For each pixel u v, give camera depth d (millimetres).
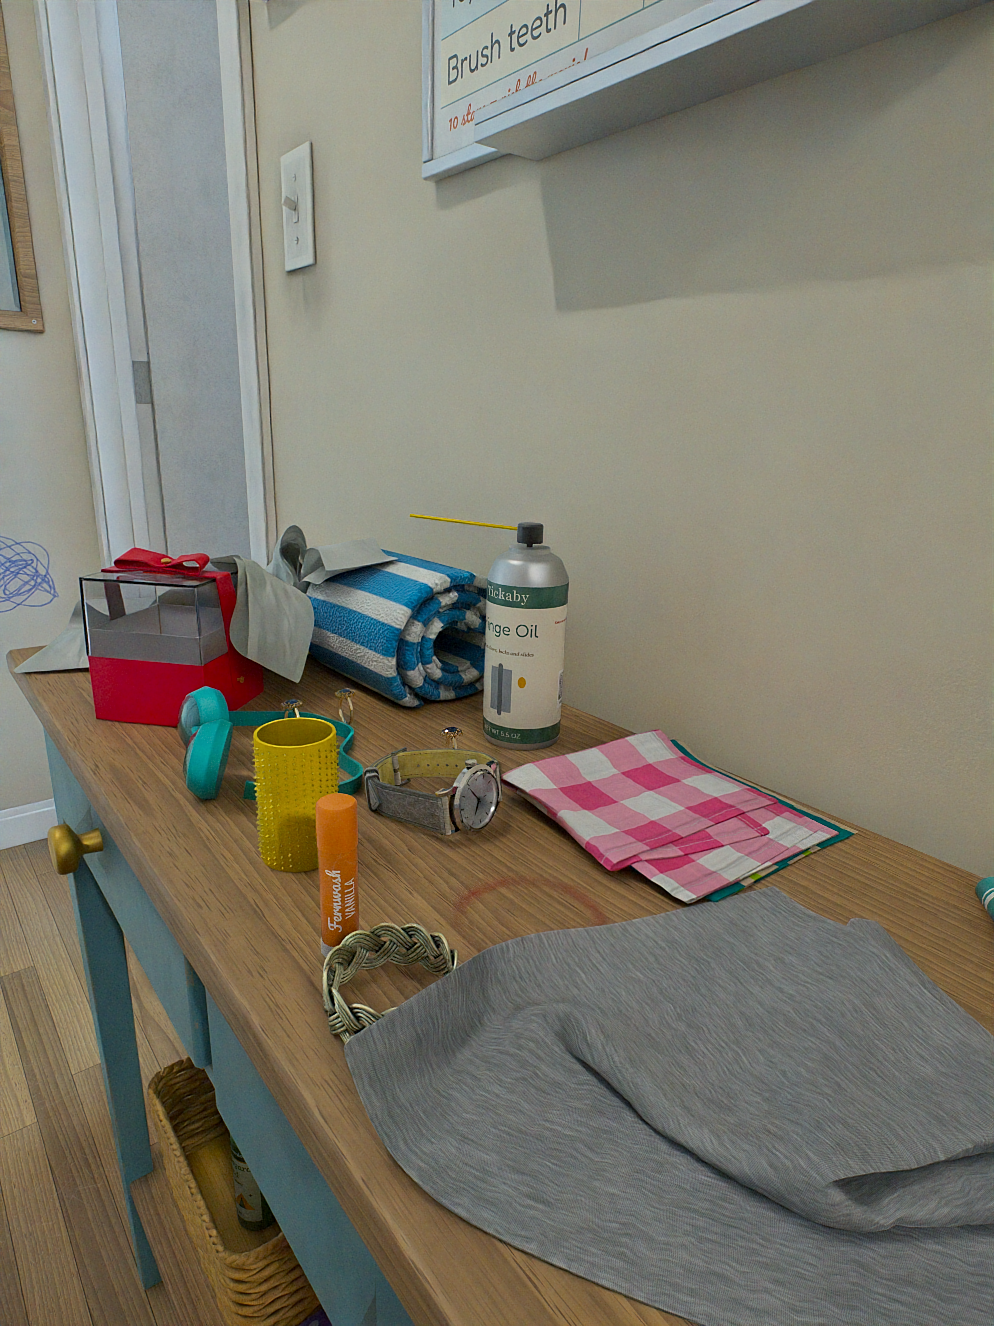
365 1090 229
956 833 411
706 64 406
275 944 319
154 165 1589
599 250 533
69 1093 1183
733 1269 200
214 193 1632
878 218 392
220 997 304
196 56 1556
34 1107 1157
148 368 1728
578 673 619
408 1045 249
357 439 830
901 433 400
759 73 415
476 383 660
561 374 580
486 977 290
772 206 433
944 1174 223
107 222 1603
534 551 491
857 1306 192
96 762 480
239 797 442
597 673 602
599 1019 269
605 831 393
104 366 1675
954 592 392
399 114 682
